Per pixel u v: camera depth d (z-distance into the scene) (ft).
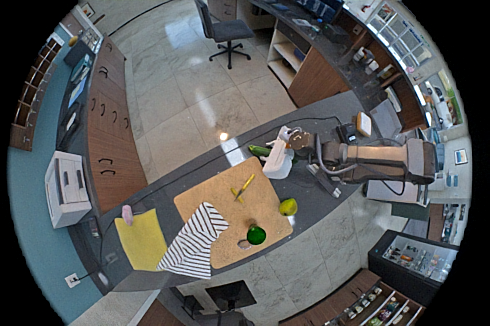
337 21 1.992
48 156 1.124
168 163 4.352
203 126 4.477
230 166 1.774
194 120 4.484
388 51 1.102
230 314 2.472
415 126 1.472
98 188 1.892
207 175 1.757
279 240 1.720
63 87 1.420
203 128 4.471
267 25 4.478
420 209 2.220
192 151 4.405
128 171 3.197
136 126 4.411
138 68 4.630
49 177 0.941
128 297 1.886
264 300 4.049
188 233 1.658
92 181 1.755
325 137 1.848
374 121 1.918
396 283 1.833
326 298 3.928
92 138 2.031
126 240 1.628
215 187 1.736
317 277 4.174
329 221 4.365
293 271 4.187
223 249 1.677
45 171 0.979
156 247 1.648
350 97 1.941
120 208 1.672
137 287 1.553
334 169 1.507
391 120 1.965
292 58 3.403
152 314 2.259
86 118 1.834
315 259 4.240
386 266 2.774
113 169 2.583
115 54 3.379
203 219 1.688
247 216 1.720
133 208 1.684
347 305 2.715
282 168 1.313
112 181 2.411
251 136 1.810
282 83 4.602
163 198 1.715
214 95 4.575
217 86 4.608
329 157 1.025
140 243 1.639
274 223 1.723
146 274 1.598
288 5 2.226
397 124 1.864
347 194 1.796
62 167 1.087
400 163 0.515
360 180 1.092
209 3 3.885
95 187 1.813
